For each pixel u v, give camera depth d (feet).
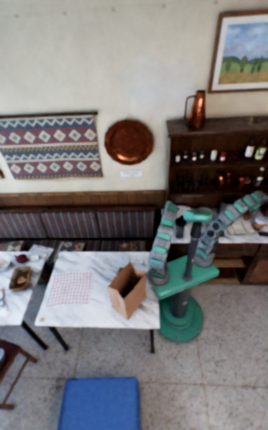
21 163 7.202
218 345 7.487
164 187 7.662
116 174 7.394
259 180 6.638
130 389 5.952
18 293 6.572
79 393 5.953
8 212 8.546
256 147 6.465
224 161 6.261
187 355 7.332
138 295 5.753
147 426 6.177
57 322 5.911
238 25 4.679
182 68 5.310
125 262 7.129
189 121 5.612
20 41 5.097
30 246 9.078
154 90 5.655
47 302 6.323
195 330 7.718
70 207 8.321
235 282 8.694
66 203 8.352
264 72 5.218
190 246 5.265
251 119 5.788
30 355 7.057
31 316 8.545
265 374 6.854
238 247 7.172
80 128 6.346
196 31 4.842
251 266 7.829
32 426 6.311
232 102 5.763
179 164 6.283
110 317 5.925
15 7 4.709
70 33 4.960
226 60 5.095
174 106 5.890
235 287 8.907
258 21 4.624
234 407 6.354
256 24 4.656
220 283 9.065
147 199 8.051
